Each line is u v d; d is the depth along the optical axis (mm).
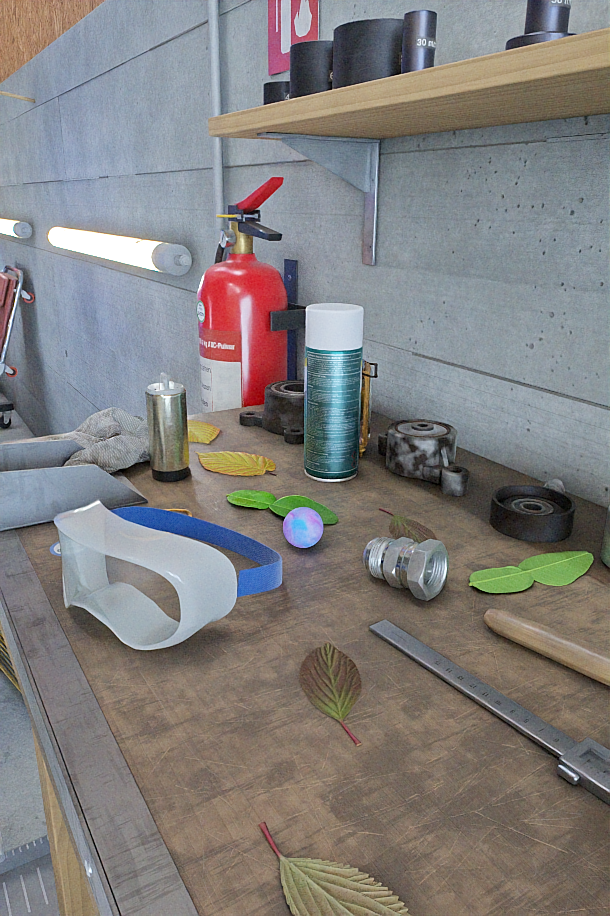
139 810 354
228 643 491
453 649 487
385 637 494
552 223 720
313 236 1107
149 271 1785
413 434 782
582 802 363
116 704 430
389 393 1003
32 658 471
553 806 360
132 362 2035
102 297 2192
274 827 347
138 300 1895
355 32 689
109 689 443
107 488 690
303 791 368
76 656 475
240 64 1214
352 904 307
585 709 430
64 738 401
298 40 1047
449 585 568
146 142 1655
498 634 504
